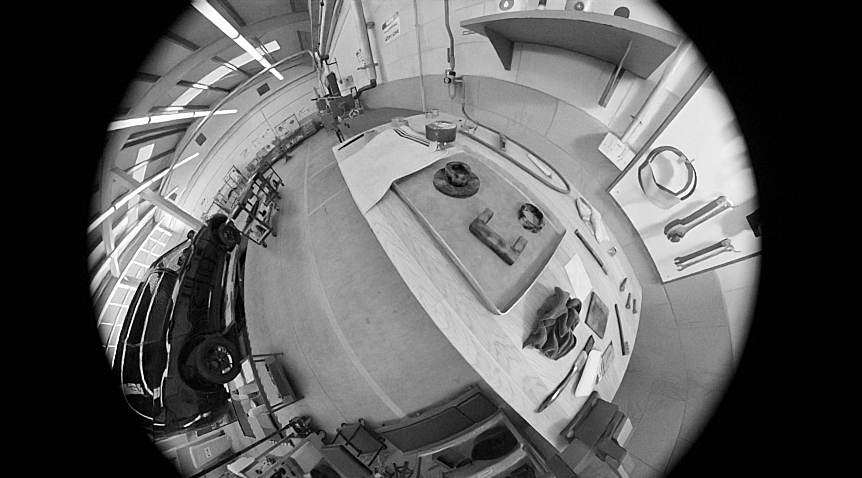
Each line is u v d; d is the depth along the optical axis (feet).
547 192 1.077
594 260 0.712
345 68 2.913
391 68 1.886
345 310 3.451
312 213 5.231
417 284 0.803
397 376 2.605
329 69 3.585
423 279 0.813
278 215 5.707
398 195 1.105
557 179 1.190
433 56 1.099
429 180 1.147
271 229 4.531
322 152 8.638
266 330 2.836
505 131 1.629
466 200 1.029
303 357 2.618
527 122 1.194
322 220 4.956
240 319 3.141
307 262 4.175
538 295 0.697
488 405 1.687
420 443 1.181
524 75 0.622
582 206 0.905
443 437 1.285
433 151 1.316
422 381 2.522
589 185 0.921
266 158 11.544
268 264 4.260
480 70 0.957
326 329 3.168
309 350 2.778
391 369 2.704
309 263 4.153
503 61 0.576
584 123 0.512
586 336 0.458
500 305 0.701
